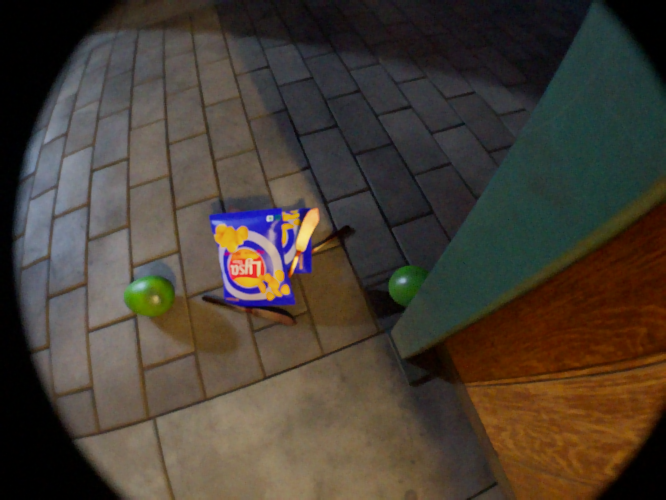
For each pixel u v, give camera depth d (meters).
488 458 0.409
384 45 0.868
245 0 1.002
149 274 0.534
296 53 0.841
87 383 0.444
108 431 0.418
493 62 0.851
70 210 0.596
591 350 0.180
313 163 0.657
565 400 0.218
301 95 0.755
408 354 0.419
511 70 0.838
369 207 0.609
